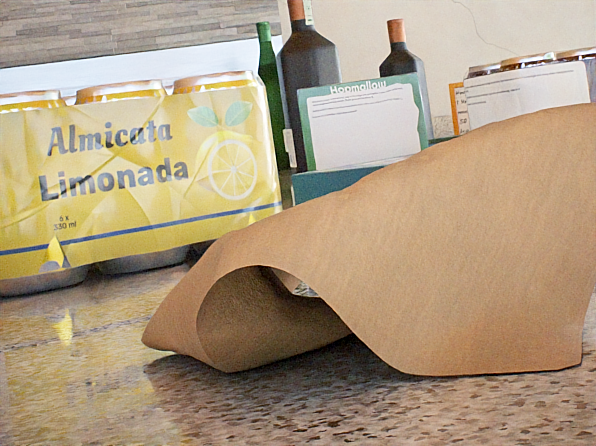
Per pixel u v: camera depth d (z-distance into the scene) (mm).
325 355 338
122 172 653
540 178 335
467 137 334
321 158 1161
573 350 294
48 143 630
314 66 1391
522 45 2962
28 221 622
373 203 294
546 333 308
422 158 321
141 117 660
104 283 632
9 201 622
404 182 306
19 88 2727
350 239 284
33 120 626
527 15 2967
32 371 385
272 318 318
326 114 1161
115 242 649
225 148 689
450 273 310
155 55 2786
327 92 1161
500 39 2952
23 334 478
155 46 2766
